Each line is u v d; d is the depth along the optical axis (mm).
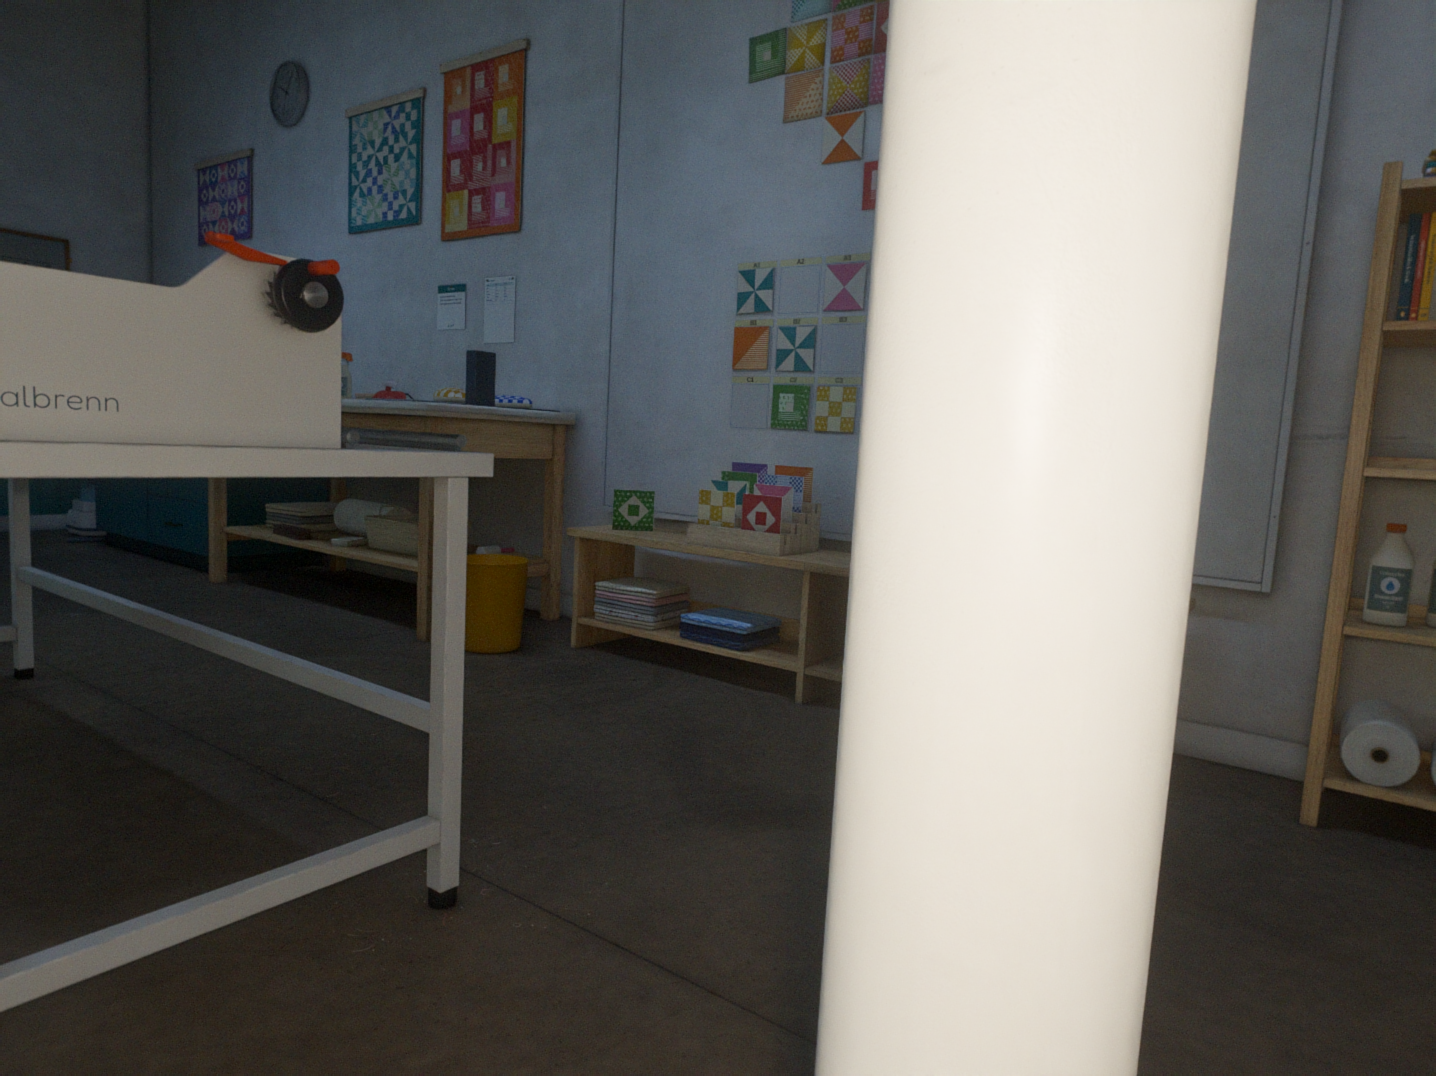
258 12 5293
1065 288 251
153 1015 1256
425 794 2052
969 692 269
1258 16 2375
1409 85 2244
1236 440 2460
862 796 299
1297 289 2356
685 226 3505
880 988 293
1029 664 263
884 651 289
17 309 1014
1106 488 257
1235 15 253
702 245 3463
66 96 5781
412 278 4593
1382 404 2311
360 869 1432
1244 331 2434
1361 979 1509
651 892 1668
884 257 291
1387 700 2340
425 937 1482
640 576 3811
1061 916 270
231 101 5527
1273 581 2463
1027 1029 274
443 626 1515
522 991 1354
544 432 3855
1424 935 1665
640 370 3679
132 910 1514
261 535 4220
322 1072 1164
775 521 2978
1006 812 268
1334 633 2097
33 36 5614
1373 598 2124
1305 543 2425
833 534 3195
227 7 5492
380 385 4804
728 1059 1230
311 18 4982
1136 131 246
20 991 1077
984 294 259
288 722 2483
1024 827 268
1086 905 272
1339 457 2370
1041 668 262
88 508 5668
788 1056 1243
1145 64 244
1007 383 258
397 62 4565
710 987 1389
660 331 3607
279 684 2828
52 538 5600
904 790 284
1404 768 2059
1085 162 247
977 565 265
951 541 269
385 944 1456
